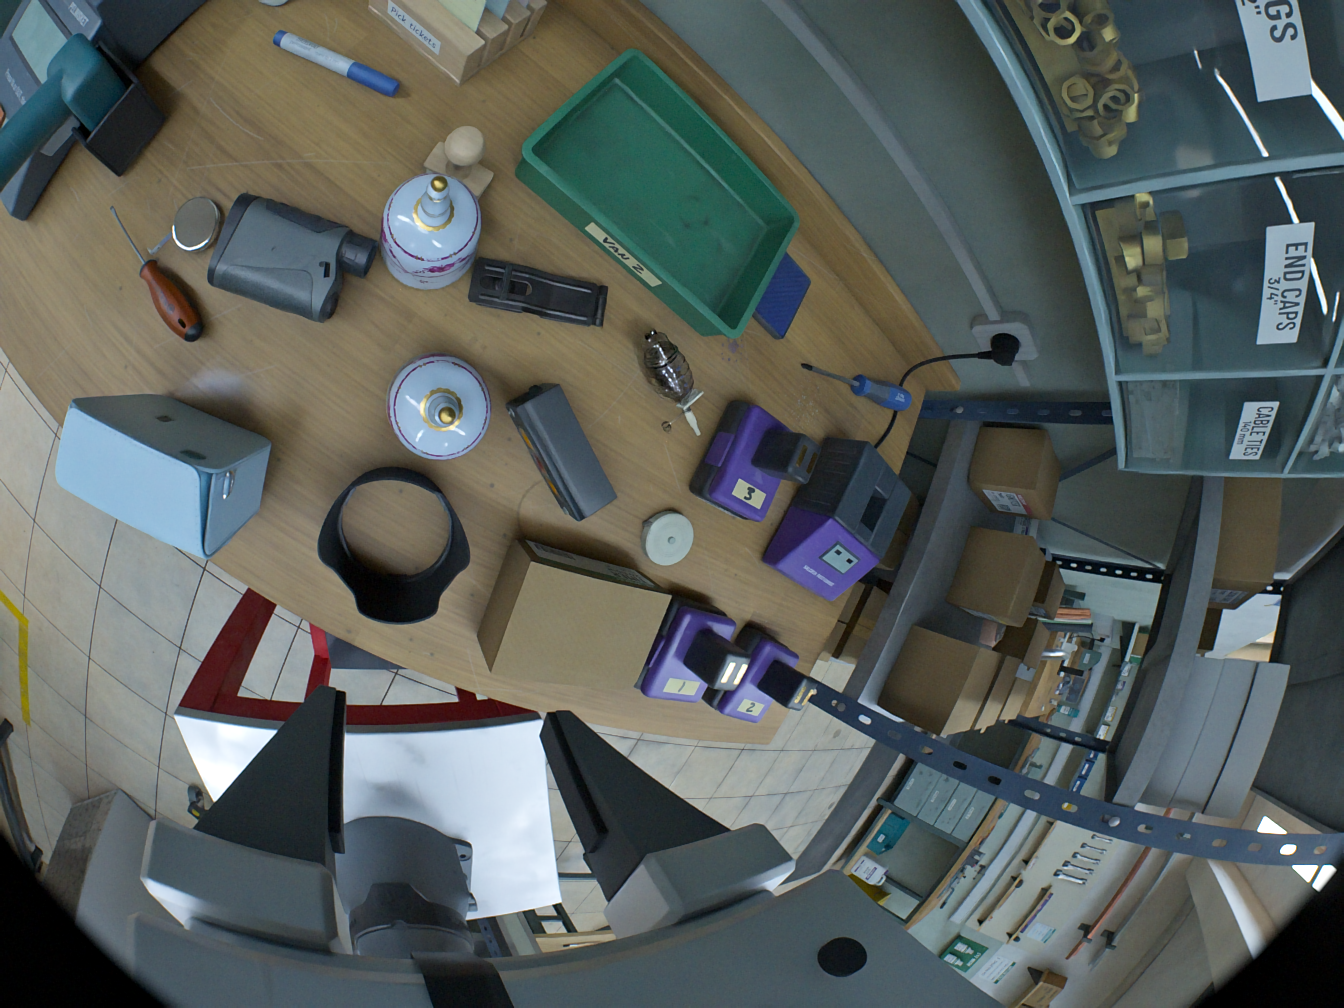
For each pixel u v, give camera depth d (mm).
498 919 622
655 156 436
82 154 139
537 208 376
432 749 308
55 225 130
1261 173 97
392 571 300
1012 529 794
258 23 226
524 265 370
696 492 432
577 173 392
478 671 327
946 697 456
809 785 1849
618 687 333
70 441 94
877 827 2101
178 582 647
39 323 125
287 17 241
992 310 481
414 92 315
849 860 2000
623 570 389
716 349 472
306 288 247
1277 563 414
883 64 325
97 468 105
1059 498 799
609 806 54
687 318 439
